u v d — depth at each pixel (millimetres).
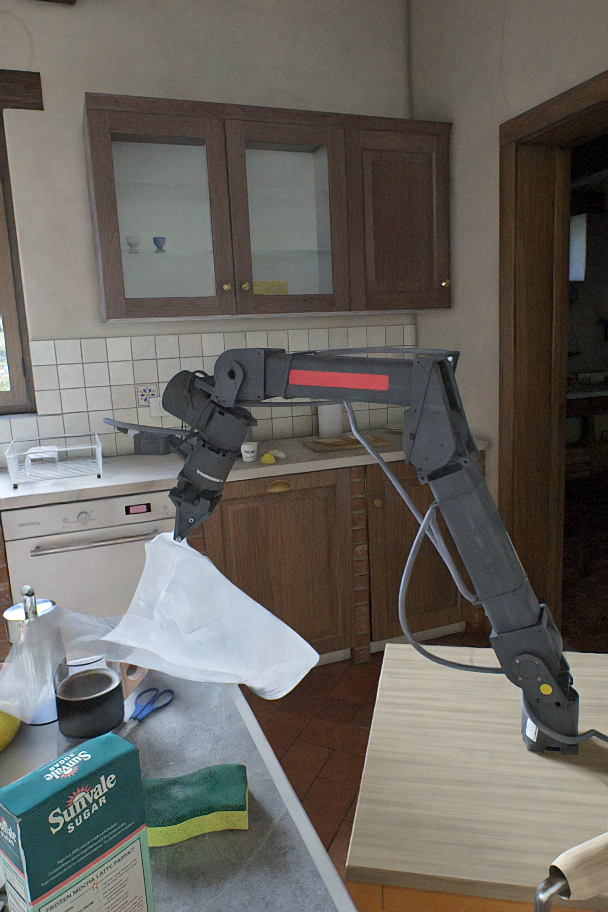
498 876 542
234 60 2719
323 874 552
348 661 2719
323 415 2983
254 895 533
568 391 4833
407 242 2761
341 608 2609
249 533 2417
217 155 2422
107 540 2184
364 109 2958
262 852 578
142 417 2790
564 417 2650
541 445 2628
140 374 2760
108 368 2713
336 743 2169
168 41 2615
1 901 533
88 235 2615
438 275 2837
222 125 2412
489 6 2443
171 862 571
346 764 2058
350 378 718
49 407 2648
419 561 2713
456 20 2641
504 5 2366
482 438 2787
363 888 562
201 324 2834
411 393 675
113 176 2306
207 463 813
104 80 2551
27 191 2512
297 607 2536
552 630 715
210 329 2851
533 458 2623
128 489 2214
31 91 2461
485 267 2642
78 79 2518
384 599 2676
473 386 2809
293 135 2515
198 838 598
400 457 2585
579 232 5357
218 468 818
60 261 2592
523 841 578
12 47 2421
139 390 2769
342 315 3068
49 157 2522
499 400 2624
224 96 2726
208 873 557
